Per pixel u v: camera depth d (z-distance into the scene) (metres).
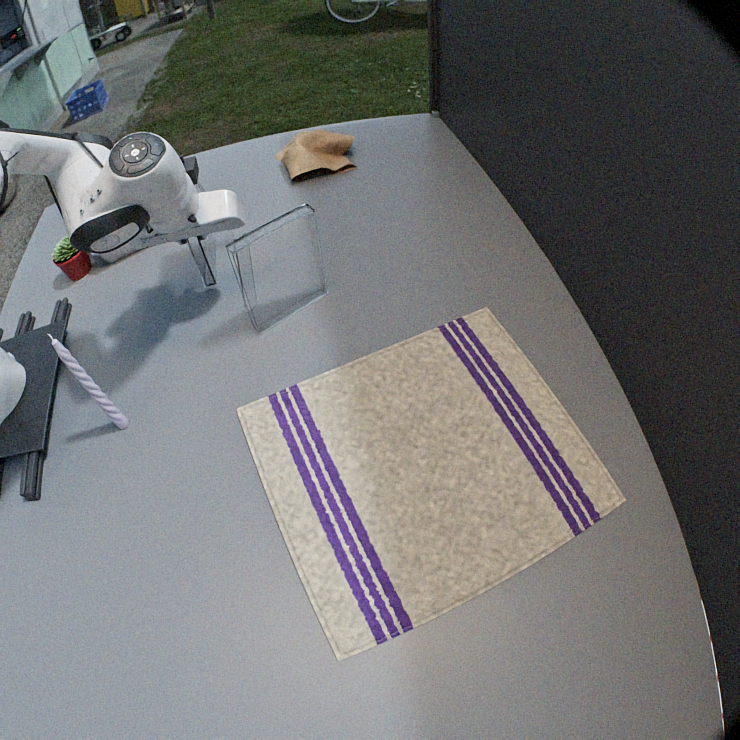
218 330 0.811
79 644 0.527
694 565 0.498
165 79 3.755
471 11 0.751
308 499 0.629
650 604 0.489
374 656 0.511
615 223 0.588
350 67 3.269
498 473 0.622
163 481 0.664
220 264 0.907
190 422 0.715
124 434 0.714
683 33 0.284
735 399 0.405
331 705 0.479
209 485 0.656
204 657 0.521
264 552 0.597
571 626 0.497
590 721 0.417
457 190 0.979
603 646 0.472
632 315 0.607
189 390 0.748
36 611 0.552
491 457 0.636
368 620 0.534
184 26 5.669
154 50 4.835
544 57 0.592
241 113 2.891
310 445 0.673
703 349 0.456
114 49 5.715
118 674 0.504
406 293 0.817
